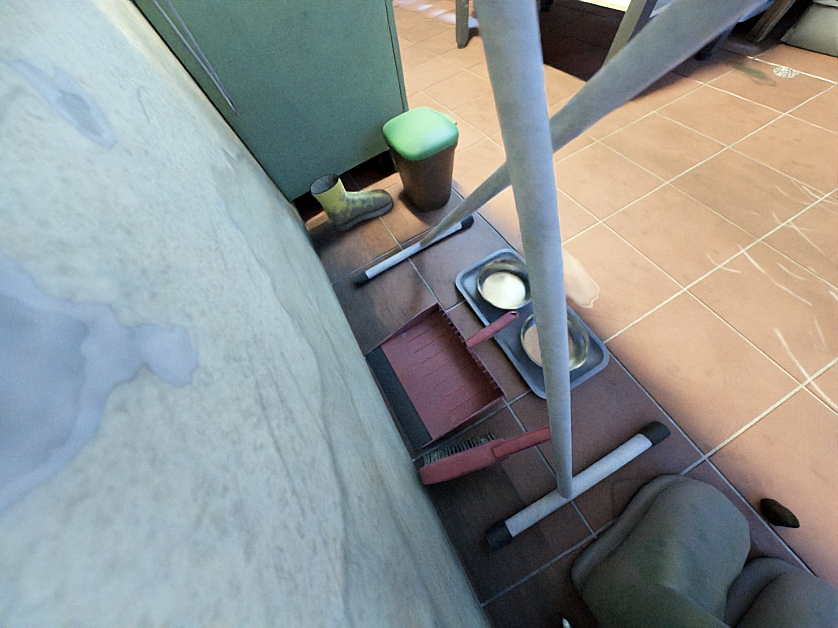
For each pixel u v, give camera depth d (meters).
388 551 0.215
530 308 0.540
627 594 0.269
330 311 0.507
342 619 0.131
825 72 0.662
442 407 0.491
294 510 0.145
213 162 0.318
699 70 0.763
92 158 0.138
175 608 0.076
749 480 0.358
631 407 0.431
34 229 0.094
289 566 0.121
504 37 0.086
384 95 0.604
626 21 0.570
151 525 0.082
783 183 0.546
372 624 0.149
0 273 0.078
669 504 0.325
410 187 0.656
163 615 0.072
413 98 0.997
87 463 0.075
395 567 0.210
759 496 0.348
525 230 0.134
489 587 0.369
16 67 0.119
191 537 0.091
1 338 0.071
